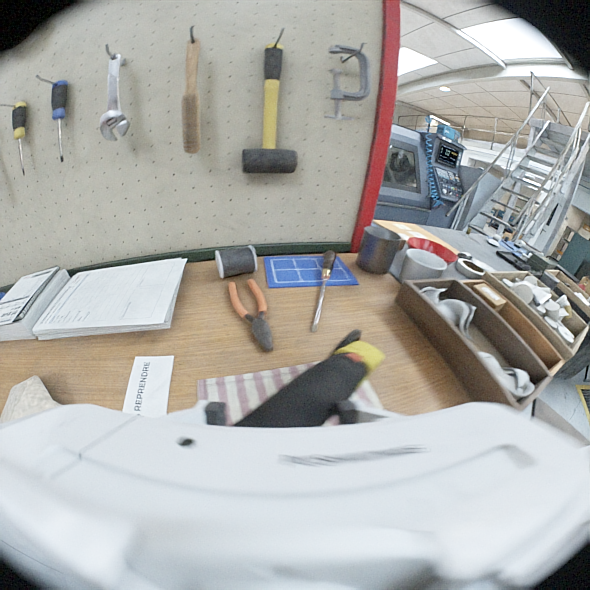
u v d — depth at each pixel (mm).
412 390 251
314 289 418
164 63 165
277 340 315
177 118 269
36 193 258
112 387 228
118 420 64
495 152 3233
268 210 466
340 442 61
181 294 389
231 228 480
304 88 264
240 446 60
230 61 195
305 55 201
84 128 211
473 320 347
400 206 2057
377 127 333
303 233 528
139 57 134
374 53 190
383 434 63
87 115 192
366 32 142
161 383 244
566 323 343
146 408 214
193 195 401
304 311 367
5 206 229
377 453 52
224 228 476
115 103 177
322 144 367
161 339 302
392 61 197
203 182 385
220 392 243
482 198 1925
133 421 66
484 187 1802
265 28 138
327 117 289
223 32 134
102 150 264
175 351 287
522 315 315
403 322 356
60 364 237
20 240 309
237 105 276
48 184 259
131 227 411
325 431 70
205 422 105
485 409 64
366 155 395
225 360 283
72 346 268
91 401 205
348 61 212
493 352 292
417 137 1761
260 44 171
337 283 434
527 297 344
